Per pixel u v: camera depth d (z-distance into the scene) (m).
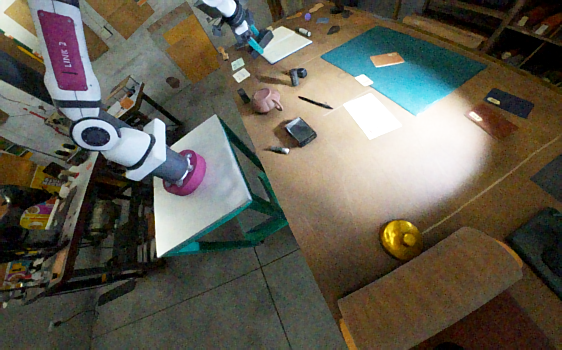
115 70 2.115
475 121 0.319
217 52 2.573
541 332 0.162
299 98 0.521
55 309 1.105
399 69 0.454
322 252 0.310
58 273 0.665
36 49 1.501
